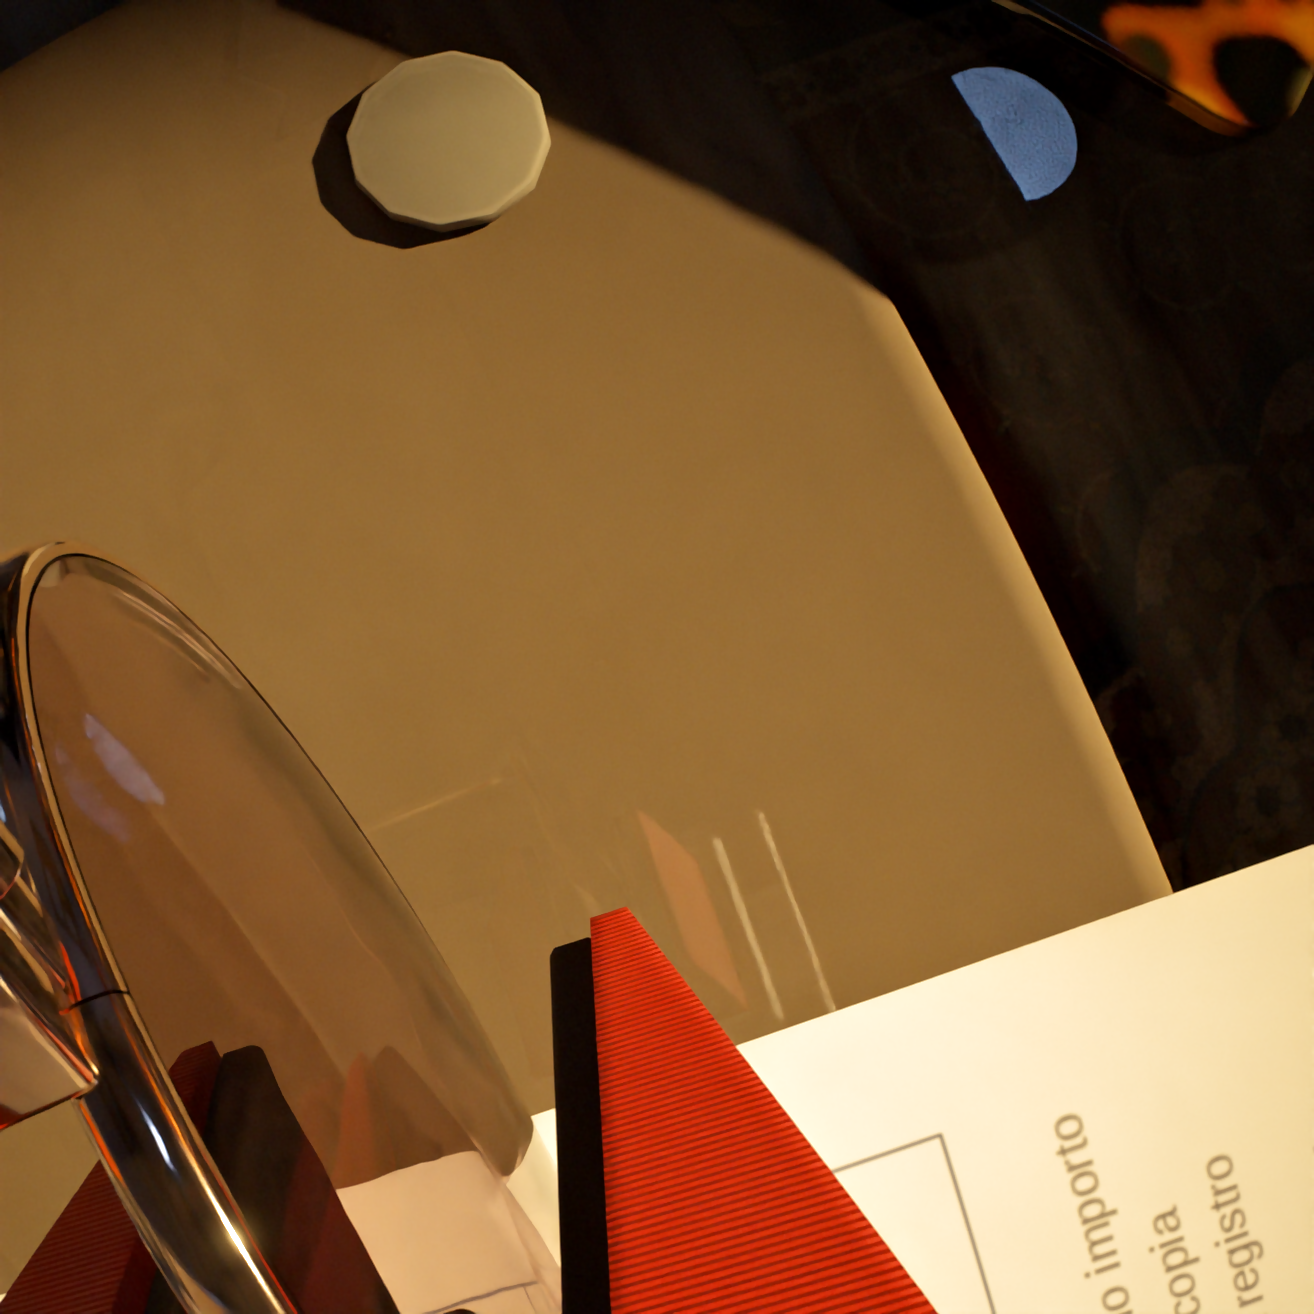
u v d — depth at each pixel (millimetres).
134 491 164
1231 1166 147
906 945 165
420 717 166
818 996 167
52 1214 181
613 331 156
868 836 163
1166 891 162
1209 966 144
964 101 789
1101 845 161
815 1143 152
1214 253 790
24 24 837
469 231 156
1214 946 143
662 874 166
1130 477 823
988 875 163
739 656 161
